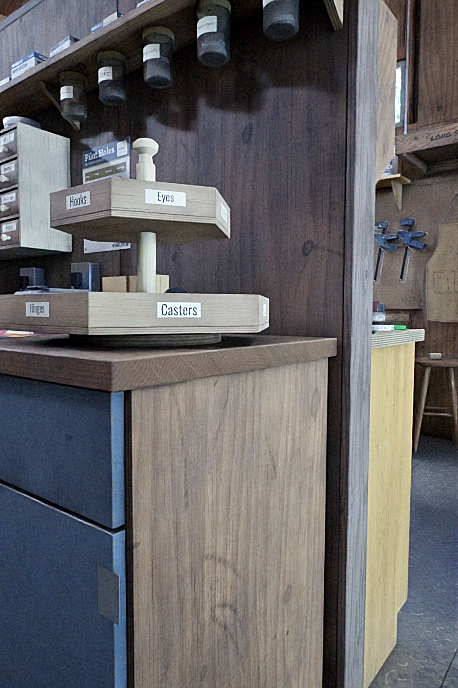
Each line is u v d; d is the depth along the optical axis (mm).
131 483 562
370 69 942
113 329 618
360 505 999
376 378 1172
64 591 626
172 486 614
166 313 642
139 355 570
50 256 1555
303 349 843
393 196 3712
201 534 663
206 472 666
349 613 979
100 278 1401
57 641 642
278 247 1022
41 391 635
